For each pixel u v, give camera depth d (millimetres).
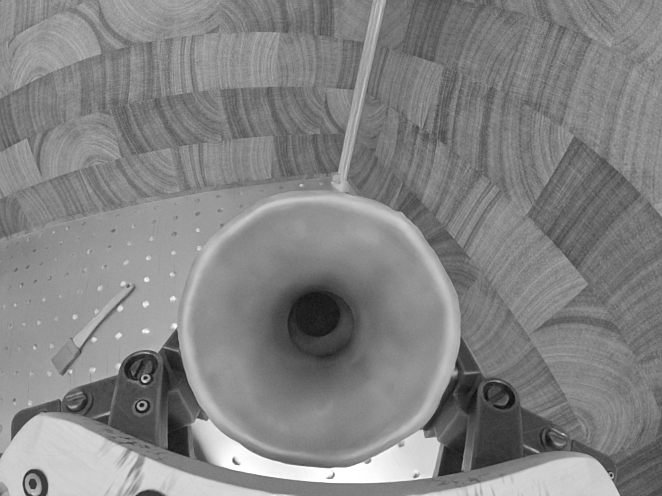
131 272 384
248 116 481
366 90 511
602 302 175
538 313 256
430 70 338
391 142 478
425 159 405
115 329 308
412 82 383
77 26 186
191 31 310
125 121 367
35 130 256
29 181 306
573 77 154
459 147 334
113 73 291
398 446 283
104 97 312
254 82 433
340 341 146
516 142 249
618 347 151
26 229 359
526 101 219
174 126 426
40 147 284
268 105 480
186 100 401
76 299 317
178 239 457
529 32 176
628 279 145
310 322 279
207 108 432
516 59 208
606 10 78
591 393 174
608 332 165
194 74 372
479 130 295
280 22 360
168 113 402
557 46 154
